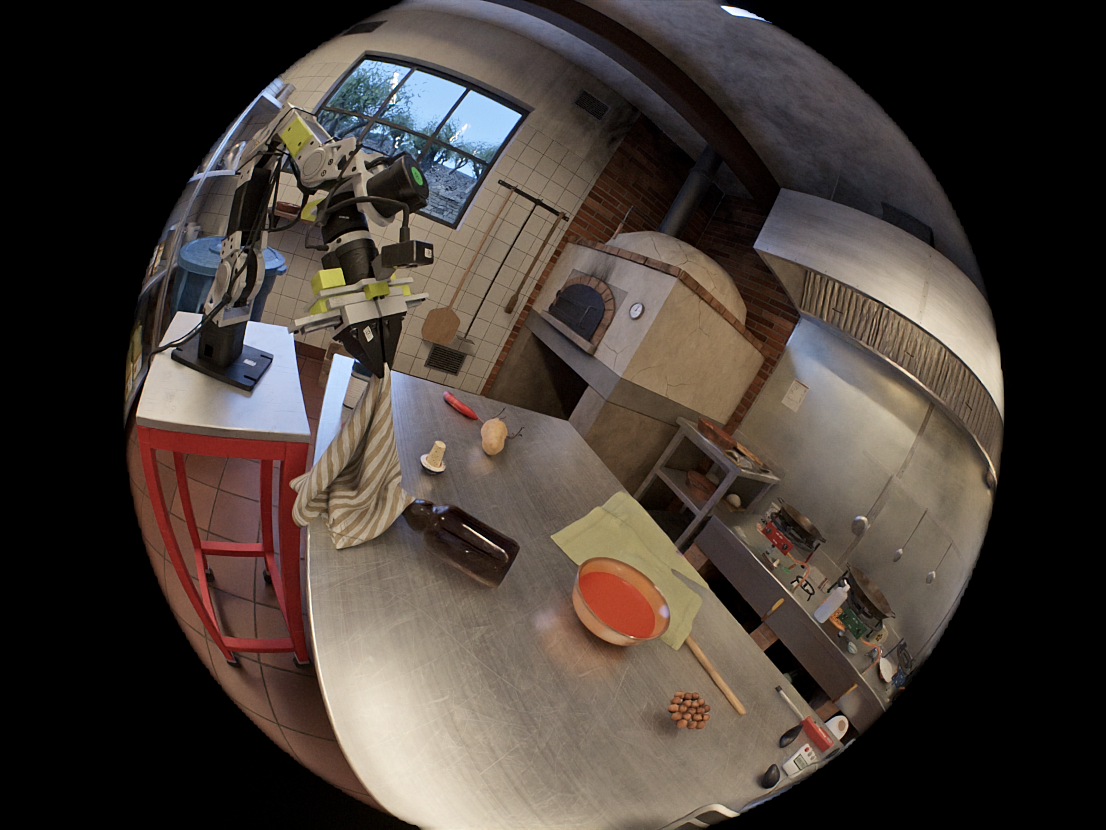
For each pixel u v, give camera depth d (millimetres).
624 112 2278
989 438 719
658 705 338
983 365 553
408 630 303
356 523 377
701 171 2115
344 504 366
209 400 313
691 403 2373
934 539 1132
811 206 1453
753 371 2544
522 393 3097
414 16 983
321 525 351
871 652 964
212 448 301
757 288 2695
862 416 1839
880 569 1444
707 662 430
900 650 865
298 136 252
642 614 455
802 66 666
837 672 964
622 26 1119
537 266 2781
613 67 1744
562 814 150
